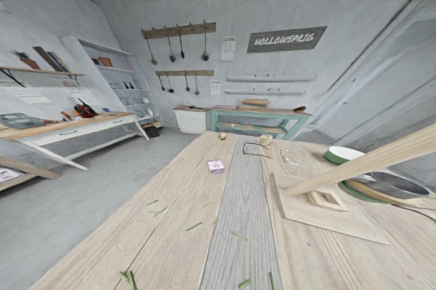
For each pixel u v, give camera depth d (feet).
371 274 0.572
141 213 0.827
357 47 3.769
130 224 0.759
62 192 3.623
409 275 0.572
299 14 3.541
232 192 1.015
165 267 0.579
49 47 3.821
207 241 0.682
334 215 0.798
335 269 0.586
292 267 0.589
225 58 4.935
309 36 3.815
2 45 3.123
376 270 0.585
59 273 0.553
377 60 7.533
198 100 7.046
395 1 2.991
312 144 1.993
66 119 4.264
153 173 4.530
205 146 1.833
